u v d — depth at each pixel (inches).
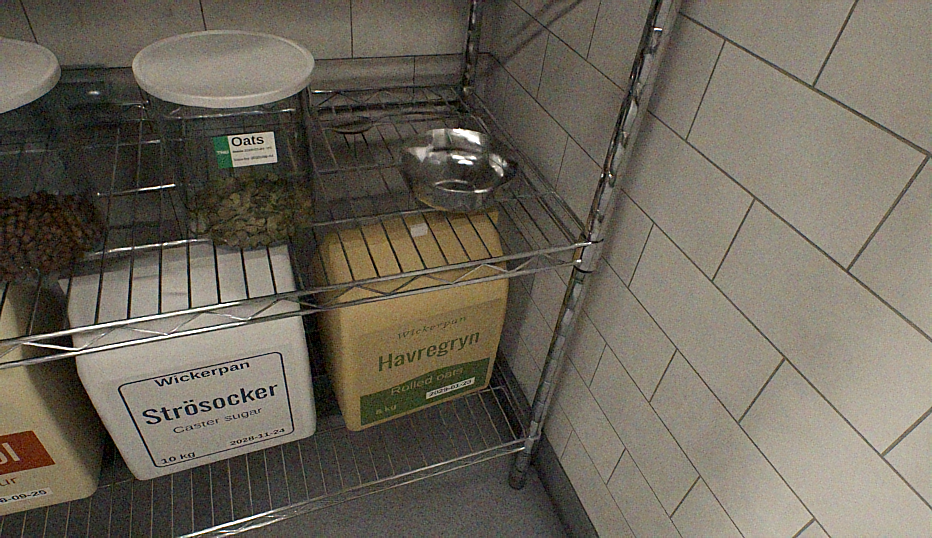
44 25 28.52
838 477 18.48
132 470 30.92
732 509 23.32
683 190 23.02
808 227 18.06
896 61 14.90
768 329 20.16
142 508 36.90
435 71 37.40
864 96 15.80
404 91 37.54
